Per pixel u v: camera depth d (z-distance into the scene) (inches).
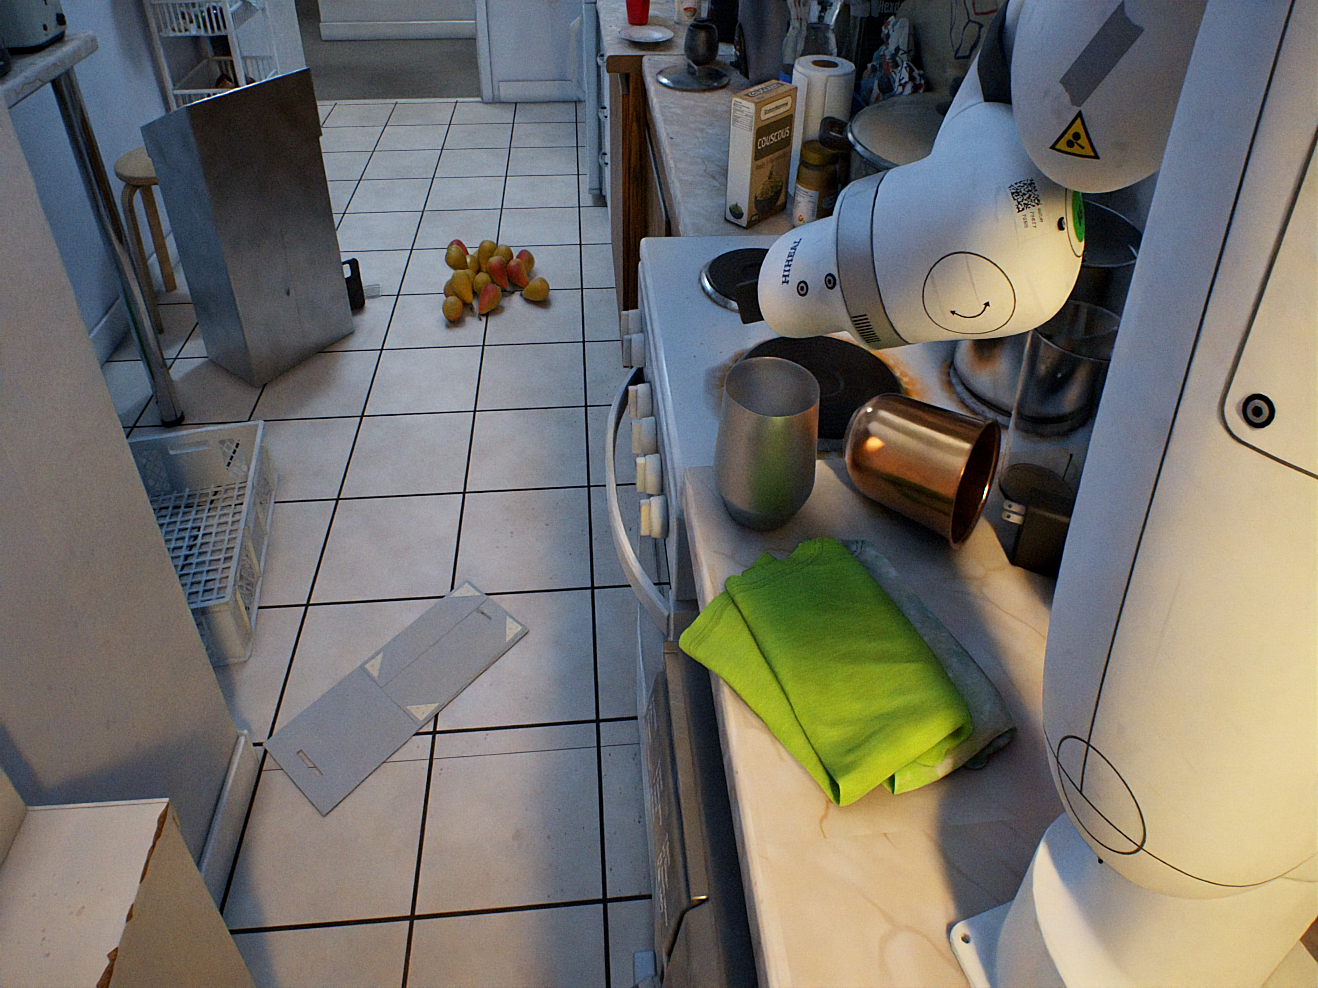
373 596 76.77
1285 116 6.07
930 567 26.60
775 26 66.71
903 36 50.68
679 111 67.45
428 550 81.32
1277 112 6.12
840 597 23.82
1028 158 14.37
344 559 80.09
